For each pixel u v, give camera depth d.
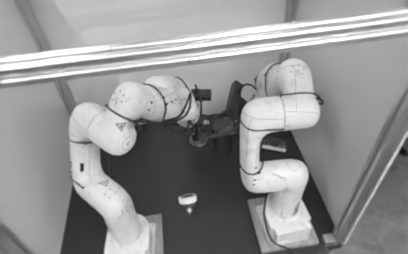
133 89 0.682
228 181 1.151
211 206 1.085
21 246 0.746
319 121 1.021
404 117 0.594
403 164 2.134
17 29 0.928
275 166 0.823
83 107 0.737
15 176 0.810
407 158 2.167
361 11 0.720
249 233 1.012
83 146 0.786
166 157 1.243
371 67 0.710
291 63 0.729
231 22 1.108
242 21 1.112
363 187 0.755
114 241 0.921
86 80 1.186
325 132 0.989
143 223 0.958
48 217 0.956
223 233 1.016
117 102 0.678
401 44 0.609
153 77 0.812
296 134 1.249
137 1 1.012
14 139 0.828
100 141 0.693
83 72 0.429
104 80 1.198
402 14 0.461
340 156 0.913
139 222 0.918
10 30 0.889
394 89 0.645
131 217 0.845
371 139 0.748
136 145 1.295
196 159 1.229
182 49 0.426
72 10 1.003
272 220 0.943
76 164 0.805
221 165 1.203
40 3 0.975
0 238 0.676
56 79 0.430
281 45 0.449
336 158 0.939
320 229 1.010
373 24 0.443
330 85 0.914
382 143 0.670
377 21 0.444
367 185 0.748
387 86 0.665
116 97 0.682
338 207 0.972
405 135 0.633
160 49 0.423
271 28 0.446
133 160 1.242
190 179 1.166
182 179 1.167
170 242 1.005
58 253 0.991
